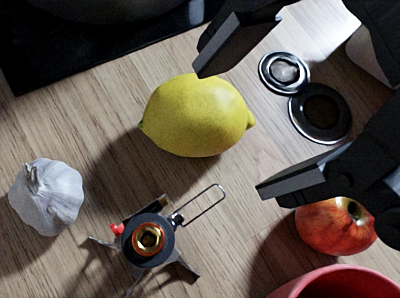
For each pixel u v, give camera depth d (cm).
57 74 32.7
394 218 9.2
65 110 31.8
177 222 23.0
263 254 29.8
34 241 27.2
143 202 29.8
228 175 32.0
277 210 31.5
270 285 28.9
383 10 7.7
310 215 27.0
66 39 34.3
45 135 30.6
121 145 31.4
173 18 37.5
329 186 11.1
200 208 30.4
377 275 20.9
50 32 34.3
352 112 37.2
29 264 26.5
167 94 26.9
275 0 10.2
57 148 30.4
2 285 25.7
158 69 35.2
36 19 34.6
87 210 28.8
